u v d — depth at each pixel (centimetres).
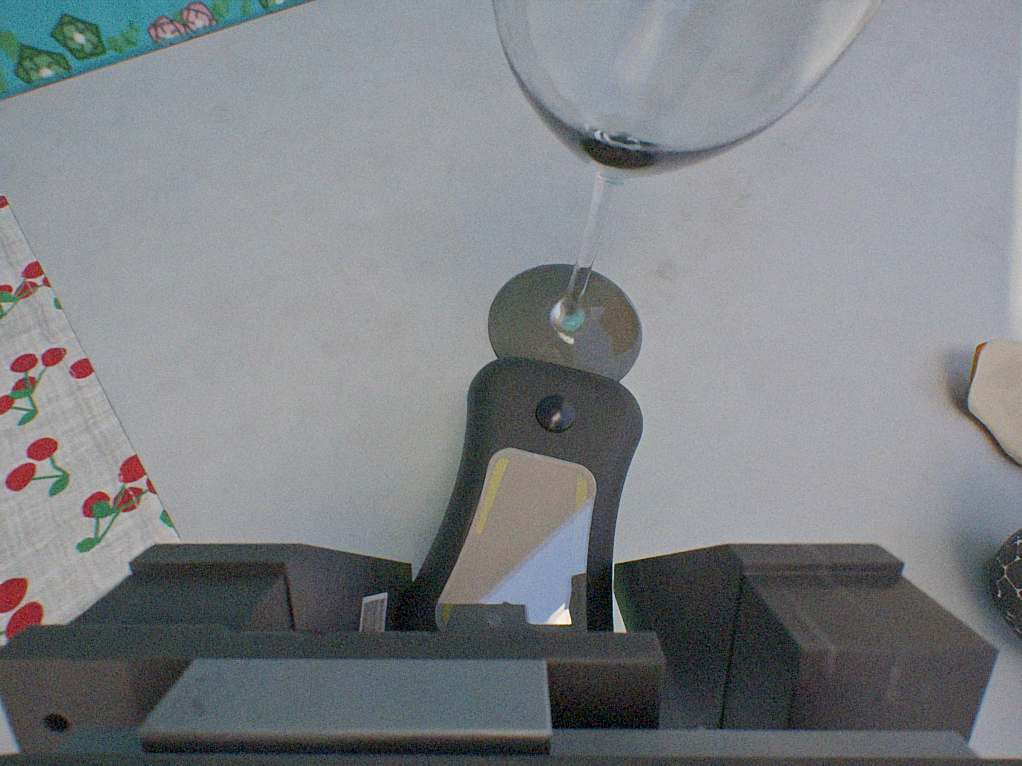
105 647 5.1
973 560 18.6
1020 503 19.8
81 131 27.4
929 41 37.4
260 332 21.7
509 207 26.3
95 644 5.2
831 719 5.7
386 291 23.2
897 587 6.5
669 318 23.3
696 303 23.9
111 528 17.4
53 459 18.5
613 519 14.7
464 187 26.9
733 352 22.6
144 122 28.1
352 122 29.1
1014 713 16.2
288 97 29.9
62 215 24.4
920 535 18.9
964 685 5.6
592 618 13.1
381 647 5.1
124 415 19.5
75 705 5.1
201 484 18.4
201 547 7.2
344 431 19.7
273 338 21.6
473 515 14.2
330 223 25.1
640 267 24.8
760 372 22.1
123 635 5.3
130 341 21.2
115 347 21.0
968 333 23.9
